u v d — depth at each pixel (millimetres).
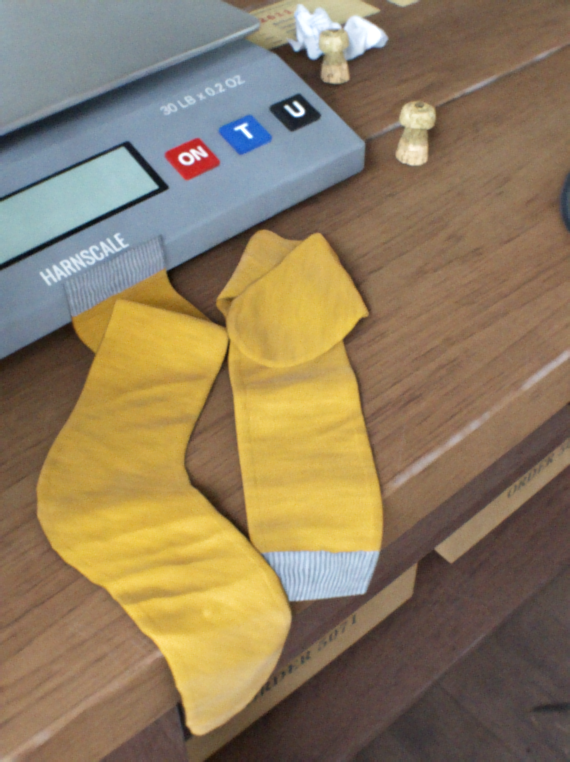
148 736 527
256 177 598
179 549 441
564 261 590
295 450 482
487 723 1273
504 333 544
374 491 464
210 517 447
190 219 571
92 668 401
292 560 438
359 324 552
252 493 464
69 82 588
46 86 585
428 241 606
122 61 606
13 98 576
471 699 1299
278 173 603
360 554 454
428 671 1115
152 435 491
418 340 541
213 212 577
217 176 592
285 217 626
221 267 591
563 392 555
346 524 452
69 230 549
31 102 572
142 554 440
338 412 500
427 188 648
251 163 603
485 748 1247
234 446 489
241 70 645
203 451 487
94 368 516
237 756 1045
